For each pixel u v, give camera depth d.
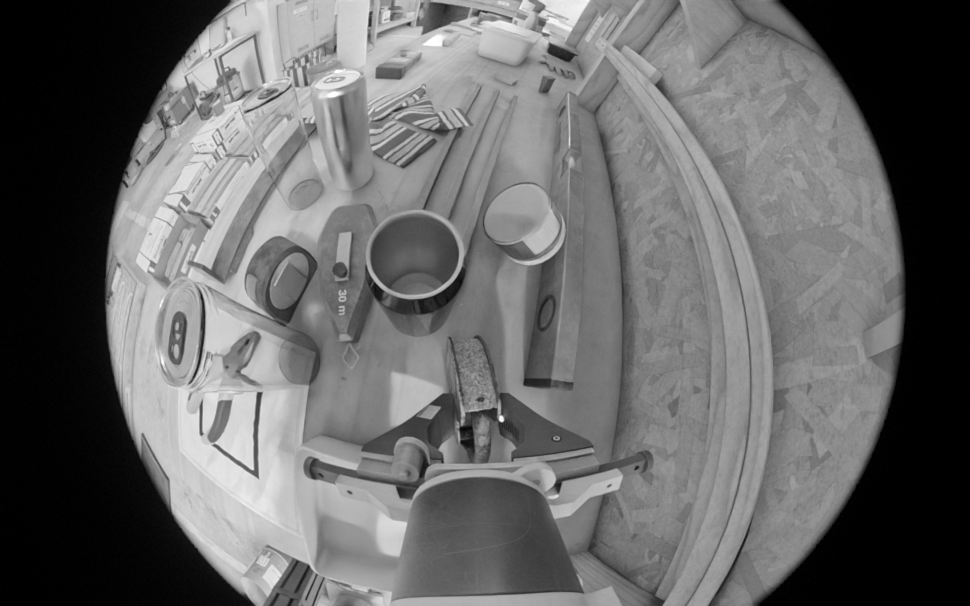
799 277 0.092
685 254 0.232
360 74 0.136
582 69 0.701
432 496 0.059
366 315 0.209
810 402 0.060
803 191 0.081
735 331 0.099
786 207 0.103
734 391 0.089
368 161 0.227
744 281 0.098
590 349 0.285
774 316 0.114
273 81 0.088
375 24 1.449
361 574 0.092
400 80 0.348
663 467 0.174
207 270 0.112
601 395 0.271
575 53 0.663
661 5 0.175
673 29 0.199
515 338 0.259
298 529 0.103
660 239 0.277
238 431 0.117
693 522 0.097
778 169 0.105
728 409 0.088
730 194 0.170
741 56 0.094
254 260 0.128
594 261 0.332
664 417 0.203
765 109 0.098
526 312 0.273
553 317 0.227
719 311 0.162
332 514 0.129
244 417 0.127
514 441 0.141
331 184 0.241
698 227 0.199
